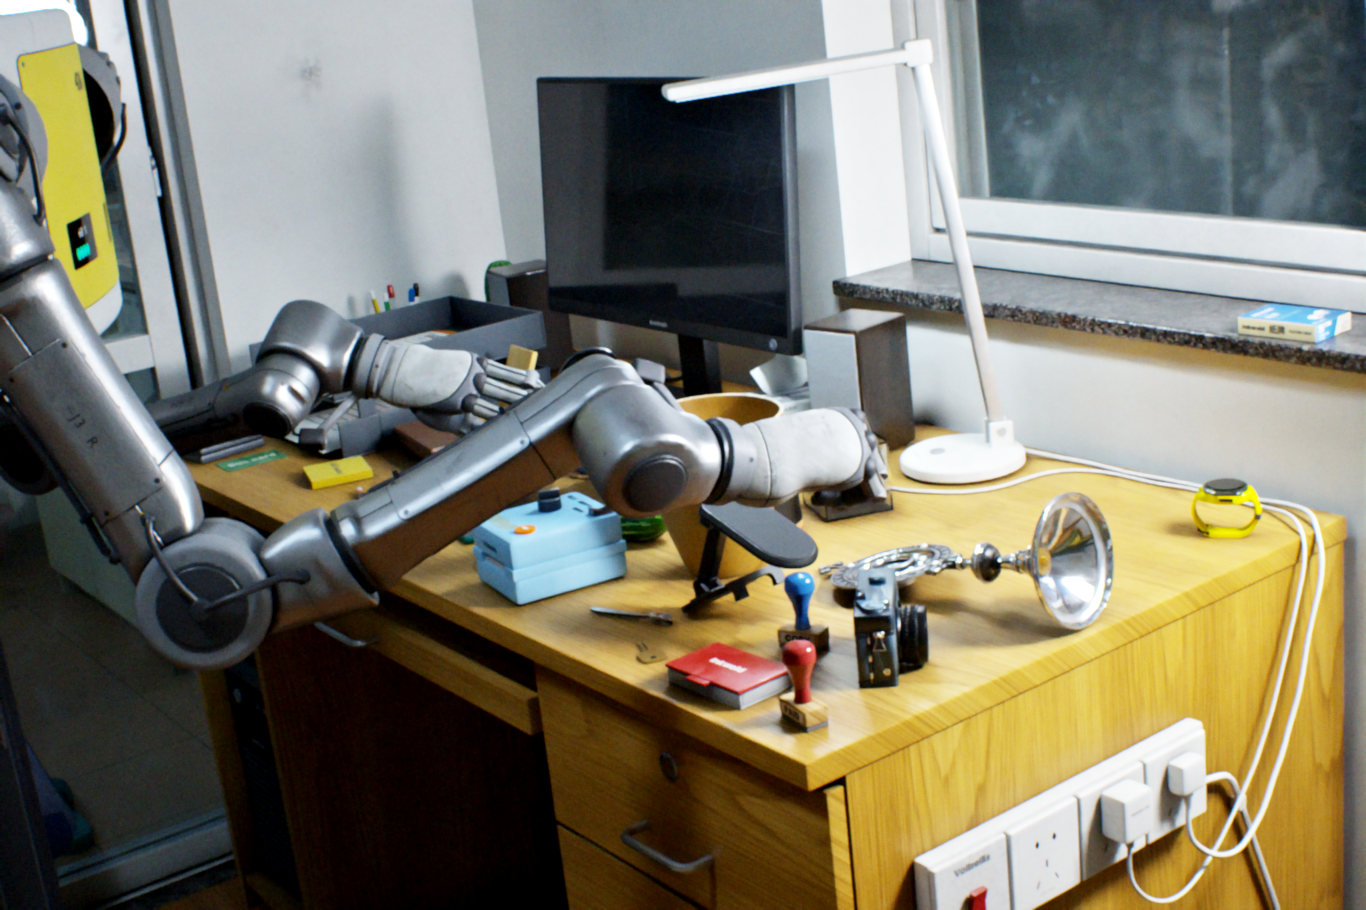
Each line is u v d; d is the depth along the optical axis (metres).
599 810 1.738
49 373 1.316
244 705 2.647
